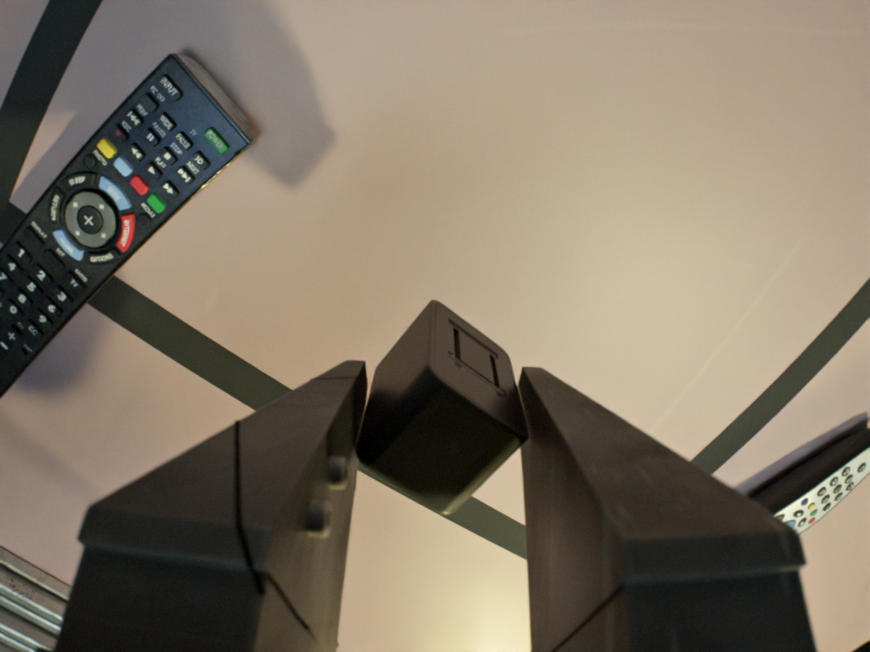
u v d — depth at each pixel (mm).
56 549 357
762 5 207
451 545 353
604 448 94
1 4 196
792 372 299
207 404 297
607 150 240
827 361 297
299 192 246
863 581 418
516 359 289
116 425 303
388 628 397
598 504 75
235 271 262
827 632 457
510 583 374
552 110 232
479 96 229
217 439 92
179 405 297
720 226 257
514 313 277
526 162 242
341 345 282
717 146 239
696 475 82
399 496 331
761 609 59
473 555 359
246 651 57
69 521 342
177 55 200
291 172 242
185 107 207
